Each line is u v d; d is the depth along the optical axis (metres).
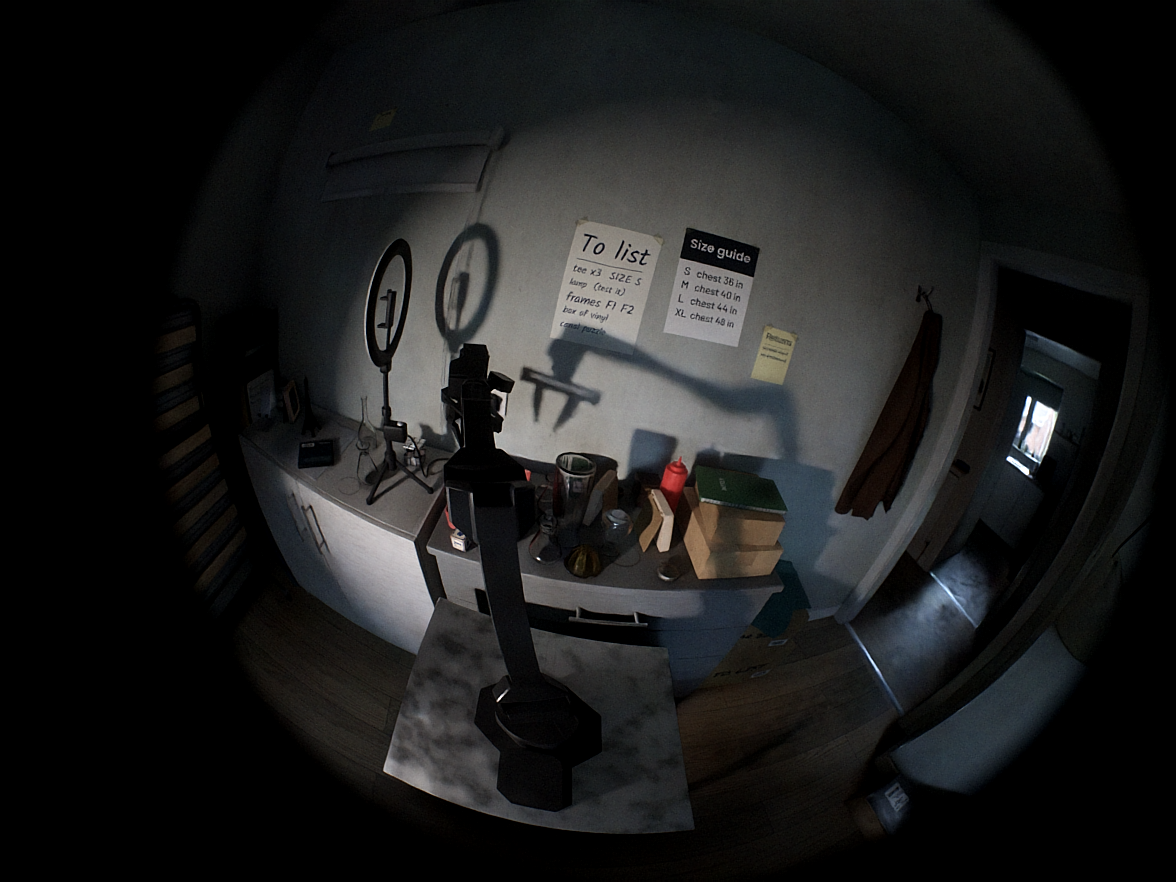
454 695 0.303
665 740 0.341
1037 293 1.169
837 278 0.939
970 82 0.298
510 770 0.178
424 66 0.493
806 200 0.854
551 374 0.903
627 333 0.901
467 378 0.486
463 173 0.679
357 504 0.538
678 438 1.012
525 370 0.889
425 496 0.689
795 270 0.914
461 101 0.603
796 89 0.727
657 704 0.426
